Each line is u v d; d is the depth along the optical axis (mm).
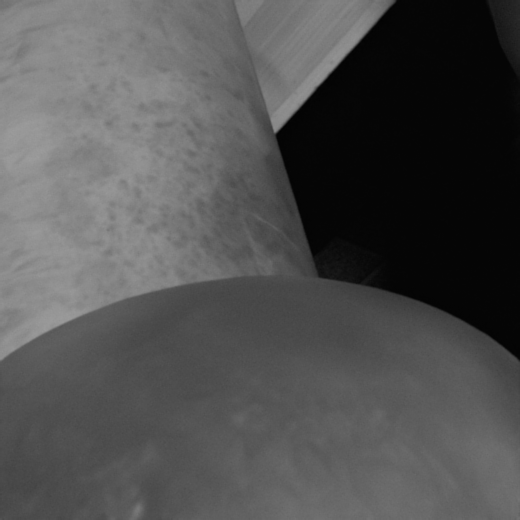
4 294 337
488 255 2037
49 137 365
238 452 74
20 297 334
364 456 75
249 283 91
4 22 399
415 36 1658
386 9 536
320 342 82
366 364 81
